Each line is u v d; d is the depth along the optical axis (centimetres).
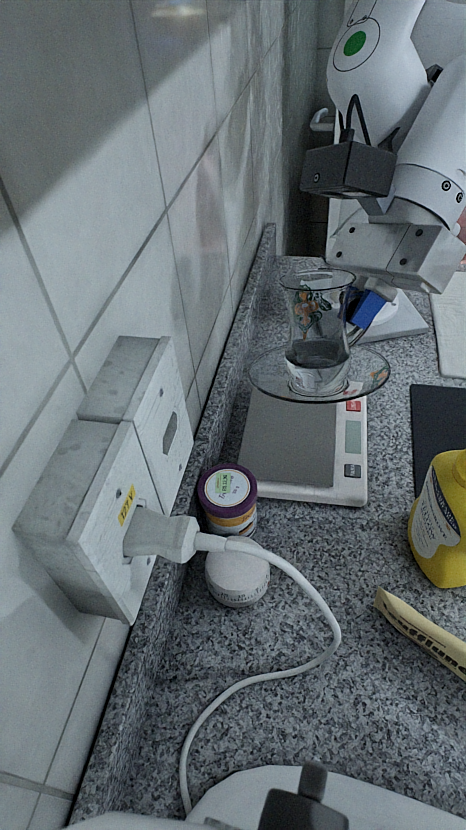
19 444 25.8
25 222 24.3
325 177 39.1
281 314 86.0
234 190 67.4
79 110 27.9
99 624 38.3
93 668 38.0
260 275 82.8
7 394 24.4
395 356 76.7
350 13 42.6
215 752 43.5
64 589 31.5
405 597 51.5
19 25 22.4
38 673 30.0
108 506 27.5
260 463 60.6
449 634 43.1
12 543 26.1
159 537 30.6
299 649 48.8
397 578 52.9
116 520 28.9
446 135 39.9
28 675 28.9
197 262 53.9
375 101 42.4
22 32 22.7
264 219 94.1
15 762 28.6
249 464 60.6
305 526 58.0
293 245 151.9
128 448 29.5
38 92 24.2
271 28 80.9
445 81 40.7
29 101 23.6
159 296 43.7
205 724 45.0
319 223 205.1
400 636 48.9
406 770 41.6
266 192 93.1
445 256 39.2
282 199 116.2
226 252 66.7
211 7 49.2
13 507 25.8
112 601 30.8
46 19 24.3
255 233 86.4
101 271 32.6
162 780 42.4
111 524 28.2
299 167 145.6
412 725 43.8
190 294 52.7
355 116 44.5
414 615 44.6
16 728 28.3
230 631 50.5
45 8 24.1
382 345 78.6
